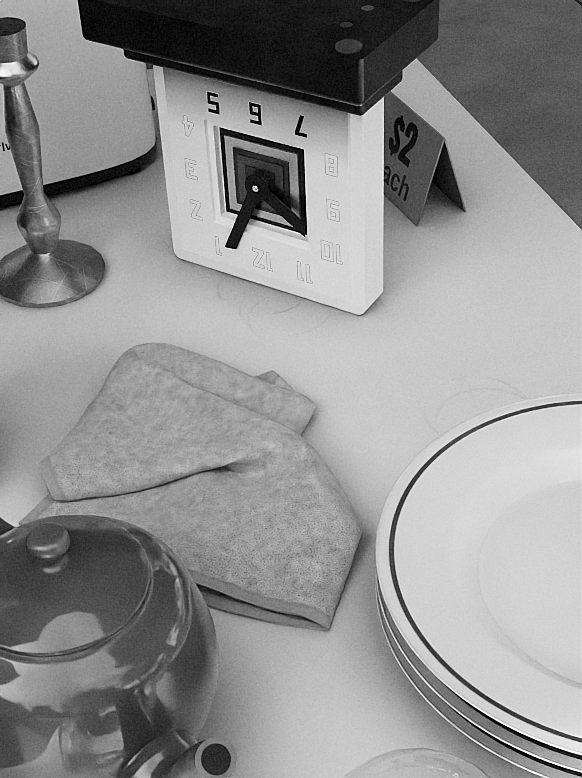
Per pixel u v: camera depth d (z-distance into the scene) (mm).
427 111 1205
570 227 1050
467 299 982
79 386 921
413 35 842
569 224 1054
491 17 3096
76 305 995
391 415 885
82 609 597
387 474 841
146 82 1110
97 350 951
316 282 971
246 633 746
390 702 706
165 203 1101
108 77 1072
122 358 903
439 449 782
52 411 901
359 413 887
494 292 987
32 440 879
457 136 1168
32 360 945
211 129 945
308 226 949
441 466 773
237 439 827
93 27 887
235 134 941
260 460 821
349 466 848
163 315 981
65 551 601
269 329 963
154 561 638
